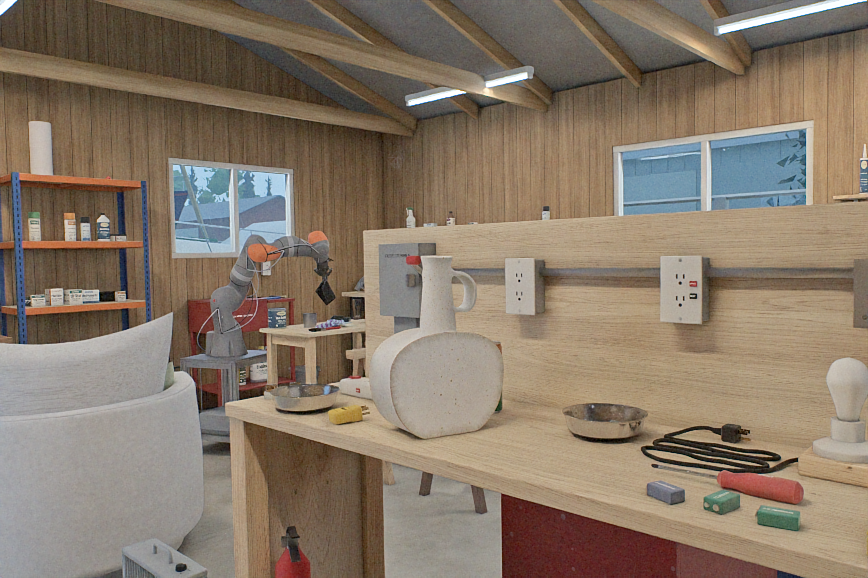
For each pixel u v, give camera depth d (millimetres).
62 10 4796
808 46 4290
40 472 2255
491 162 6068
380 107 6334
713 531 804
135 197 5204
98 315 5024
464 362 1255
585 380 1406
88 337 4976
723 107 4669
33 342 4711
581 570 1583
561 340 1441
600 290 1372
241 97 5328
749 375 1181
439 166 6497
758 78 4505
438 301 1253
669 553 1432
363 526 1825
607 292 1362
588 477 998
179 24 5425
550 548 1640
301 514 1681
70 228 4567
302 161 6319
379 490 1842
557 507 954
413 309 1650
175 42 5405
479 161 6161
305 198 6352
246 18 3588
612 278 1353
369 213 6930
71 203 4871
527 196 5821
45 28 4719
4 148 4555
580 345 1410
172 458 2598
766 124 4485
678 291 1216
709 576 1557
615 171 5265
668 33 3706
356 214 6805
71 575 2306
